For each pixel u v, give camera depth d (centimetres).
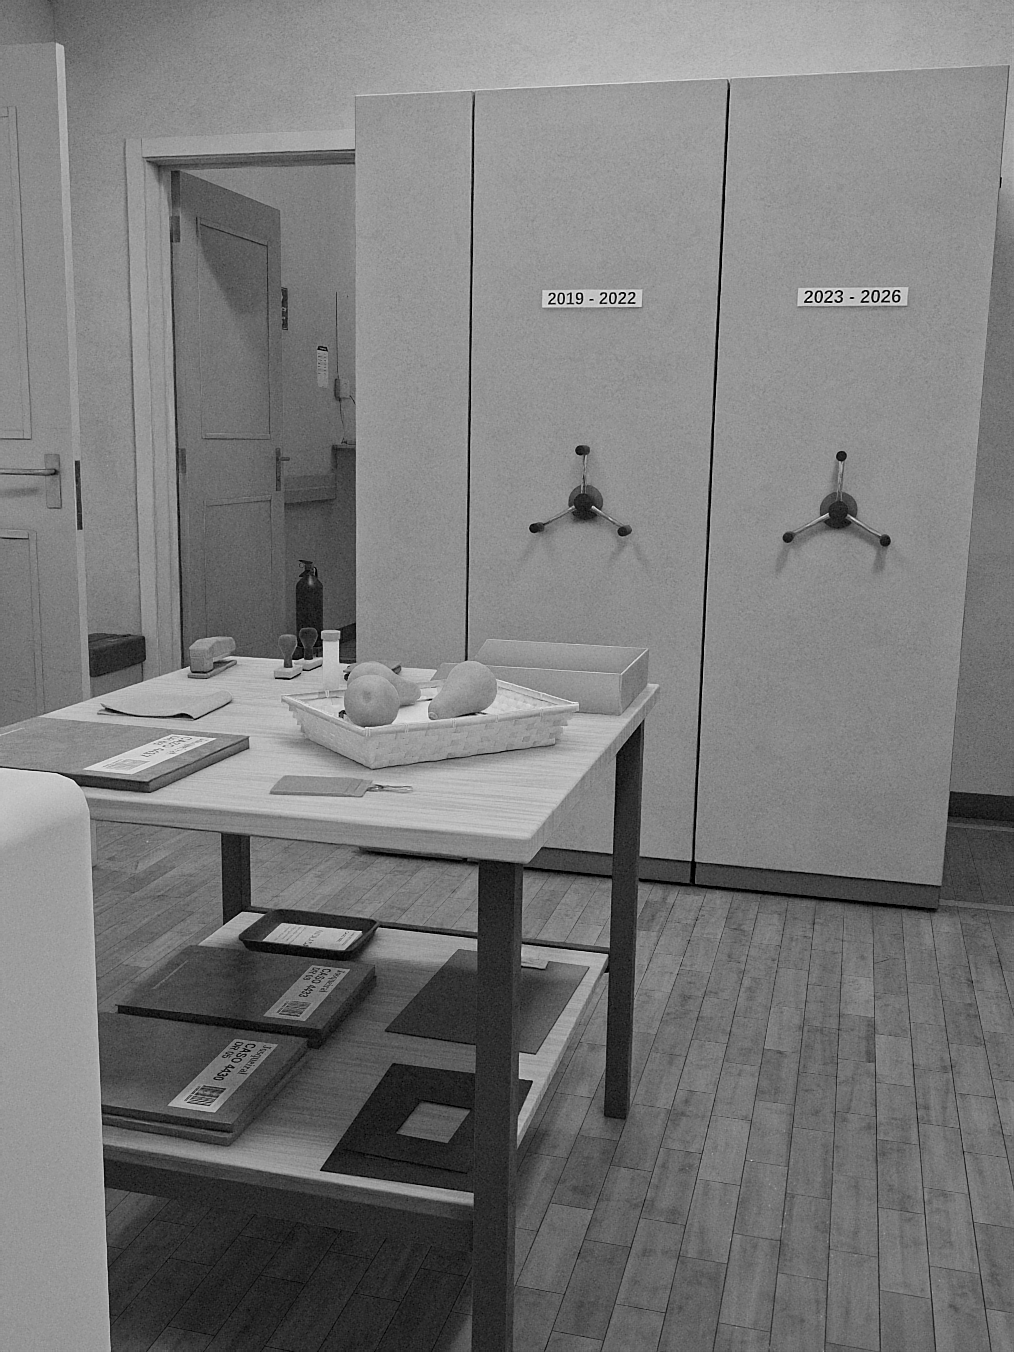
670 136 315.6
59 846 18.2
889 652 323.4
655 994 280.7
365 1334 173.0
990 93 296.7
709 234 317.2
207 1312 176.7
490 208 329.3
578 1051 253.9
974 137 299.1
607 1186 208.3
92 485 477.7
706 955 302.5
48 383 330.0
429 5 418.2
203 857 365.0
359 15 424.3
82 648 341.4
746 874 343.3
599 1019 268.1
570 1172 212.0
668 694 339.2
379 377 344.1
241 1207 154.6
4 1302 17.7
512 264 330.3
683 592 333.7
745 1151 219.3
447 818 140.3
